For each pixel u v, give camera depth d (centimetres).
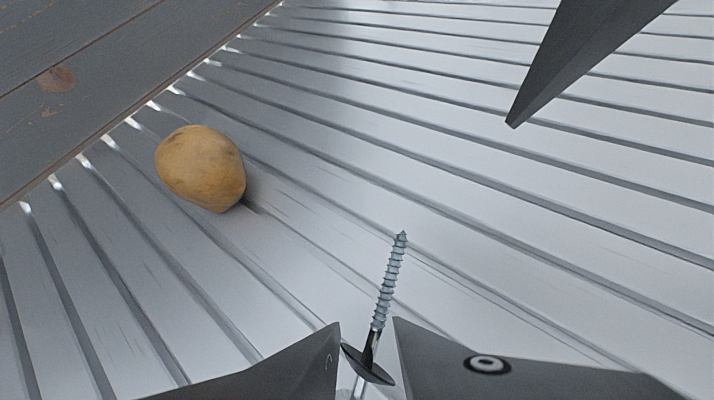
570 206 16.9
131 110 36.8
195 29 39.1
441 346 5.4
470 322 14.5
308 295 17.3
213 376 15.8
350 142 24.4
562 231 16.1
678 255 14.9
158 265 21.3
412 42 31.7
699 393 11.3
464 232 17.4
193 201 20.3
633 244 14.9
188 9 37.3
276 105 31.6
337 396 8.1
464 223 18.9
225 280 19.2
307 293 17.4
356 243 18.6
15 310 22.8
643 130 18.7
